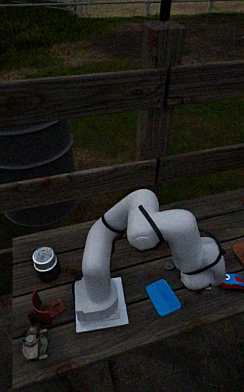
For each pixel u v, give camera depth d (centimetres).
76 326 85.3
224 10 976.6
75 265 103.4
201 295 95.0
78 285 87.8
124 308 89.9
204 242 66.3
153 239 60.3
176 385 126.4
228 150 123.1
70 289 96.0
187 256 63.2
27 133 146.9
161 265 104.0
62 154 171.9
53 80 80.3
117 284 96.4
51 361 79.0
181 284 98.1
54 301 92.0
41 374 76.5
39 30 638.7
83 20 787.3
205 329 145.6
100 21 808.4
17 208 108.2
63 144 172.0
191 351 137.4
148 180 120.3
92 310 81.7
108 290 81.2
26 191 104.0
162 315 89.0
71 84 82.5
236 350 138.1
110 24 748.7
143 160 114.2
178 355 135.9
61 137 167.5
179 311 90.6
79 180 108.4
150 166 115.1
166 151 115.6
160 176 120.9
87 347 81.9
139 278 99.6
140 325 87.0
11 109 82.0
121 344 82.7
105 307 82.5
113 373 129.7
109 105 90.9
